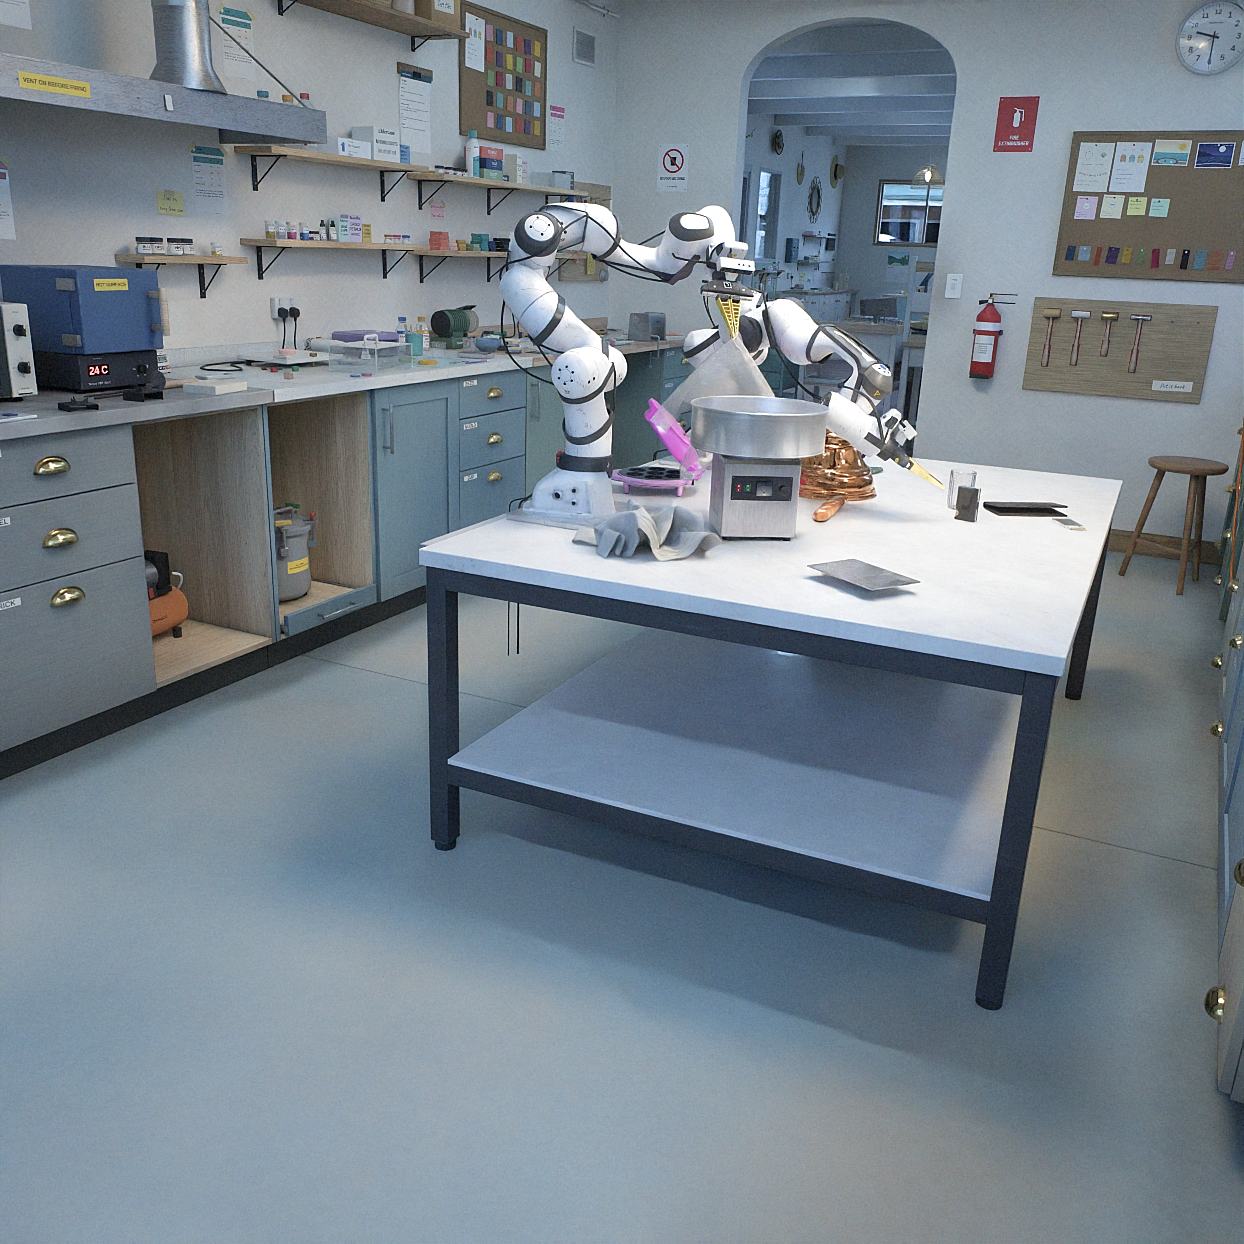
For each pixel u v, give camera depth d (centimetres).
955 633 201.5
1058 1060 202.9
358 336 436.0
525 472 484.2
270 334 423.0
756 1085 193.9
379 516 399.8
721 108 598.3
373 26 443.6
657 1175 174.2
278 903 241.1
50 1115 181.2
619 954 228.4
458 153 505.6
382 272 473.5
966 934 239.8
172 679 329.8
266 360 392.9
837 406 279.6
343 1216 164.7
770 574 234.0
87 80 288.6
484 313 545.1
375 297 472.3
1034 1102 192.5
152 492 370.7
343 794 289.4
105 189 350.7
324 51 422.7
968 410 583.3
